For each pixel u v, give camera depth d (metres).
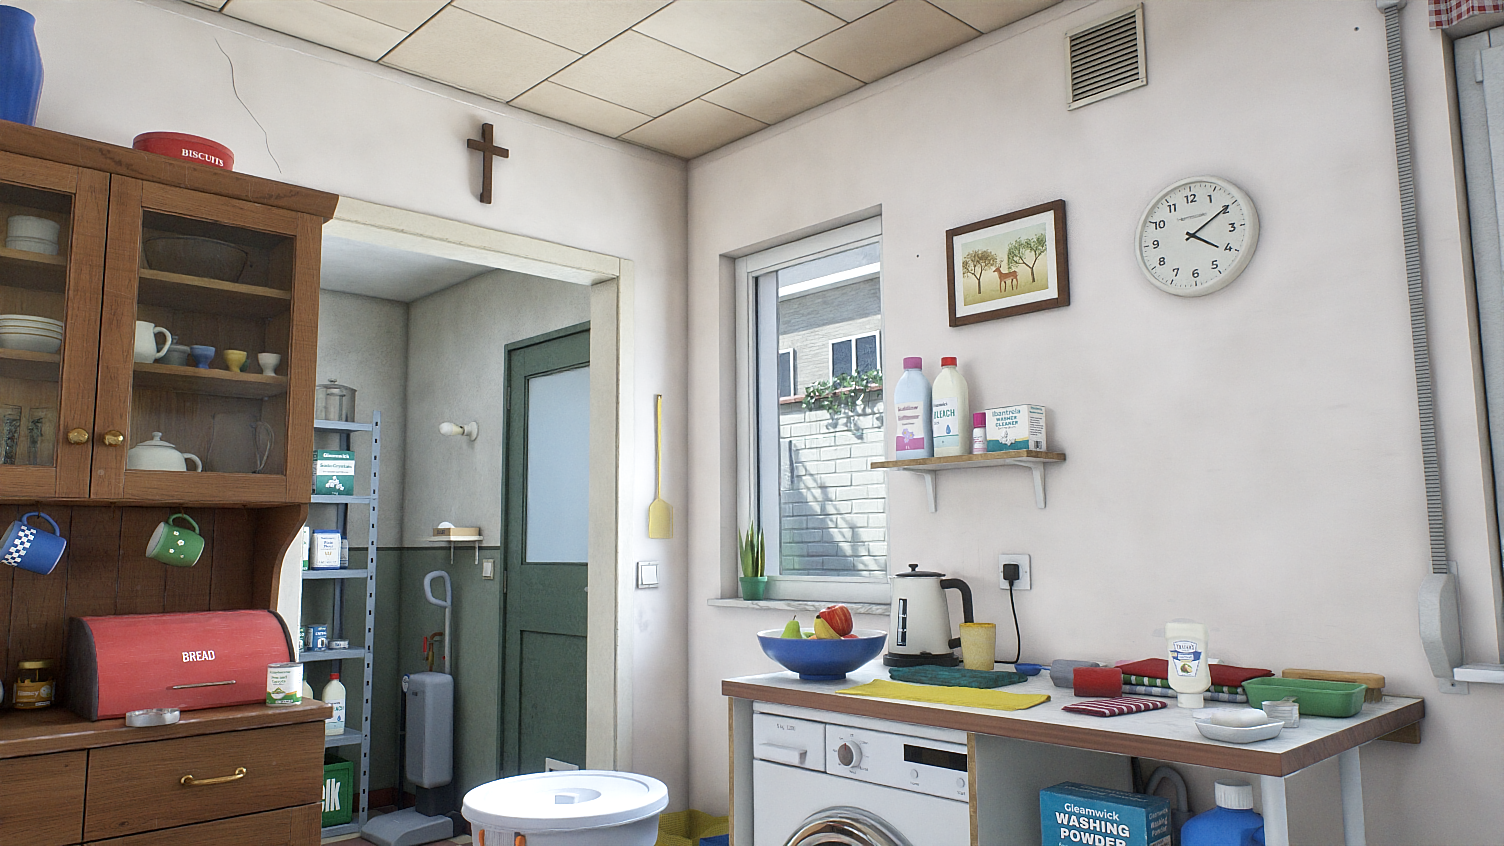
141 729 1.919
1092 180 2.467
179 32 2.510
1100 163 2.455
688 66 2.886
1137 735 1.577
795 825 2.170
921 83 2.870
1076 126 2.509
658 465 3.380
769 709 2.248
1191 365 2.259
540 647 4.096
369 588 4.520
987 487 2.616
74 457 2.006
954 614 2.659
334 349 4.875
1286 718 1.617
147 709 1.978
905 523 2.796
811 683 2.188
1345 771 1.679
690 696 3.383
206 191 2.221
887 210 2.925
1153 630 2.277
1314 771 2.022
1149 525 2.301
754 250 3.405
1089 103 2.479
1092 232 2.456
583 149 3.305
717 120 3.255
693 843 2.946
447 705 4.367
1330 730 1.593
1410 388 1.952
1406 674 1.922
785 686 2.146
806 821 2.104
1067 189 2.514
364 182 2.795
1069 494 2.449
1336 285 2.059
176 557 2.172
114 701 1.998
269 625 2.279
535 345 4.271
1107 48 2.463
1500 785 1.807
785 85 3.012
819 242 3.209
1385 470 1.972
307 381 2.324
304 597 4.676
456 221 2.962
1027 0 2.552
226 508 2.463
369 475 4.934
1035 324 2.550
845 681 2.215
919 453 2.637
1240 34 2.236
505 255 3.078
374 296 5.014
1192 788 2.190
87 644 2.033
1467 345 1.891
